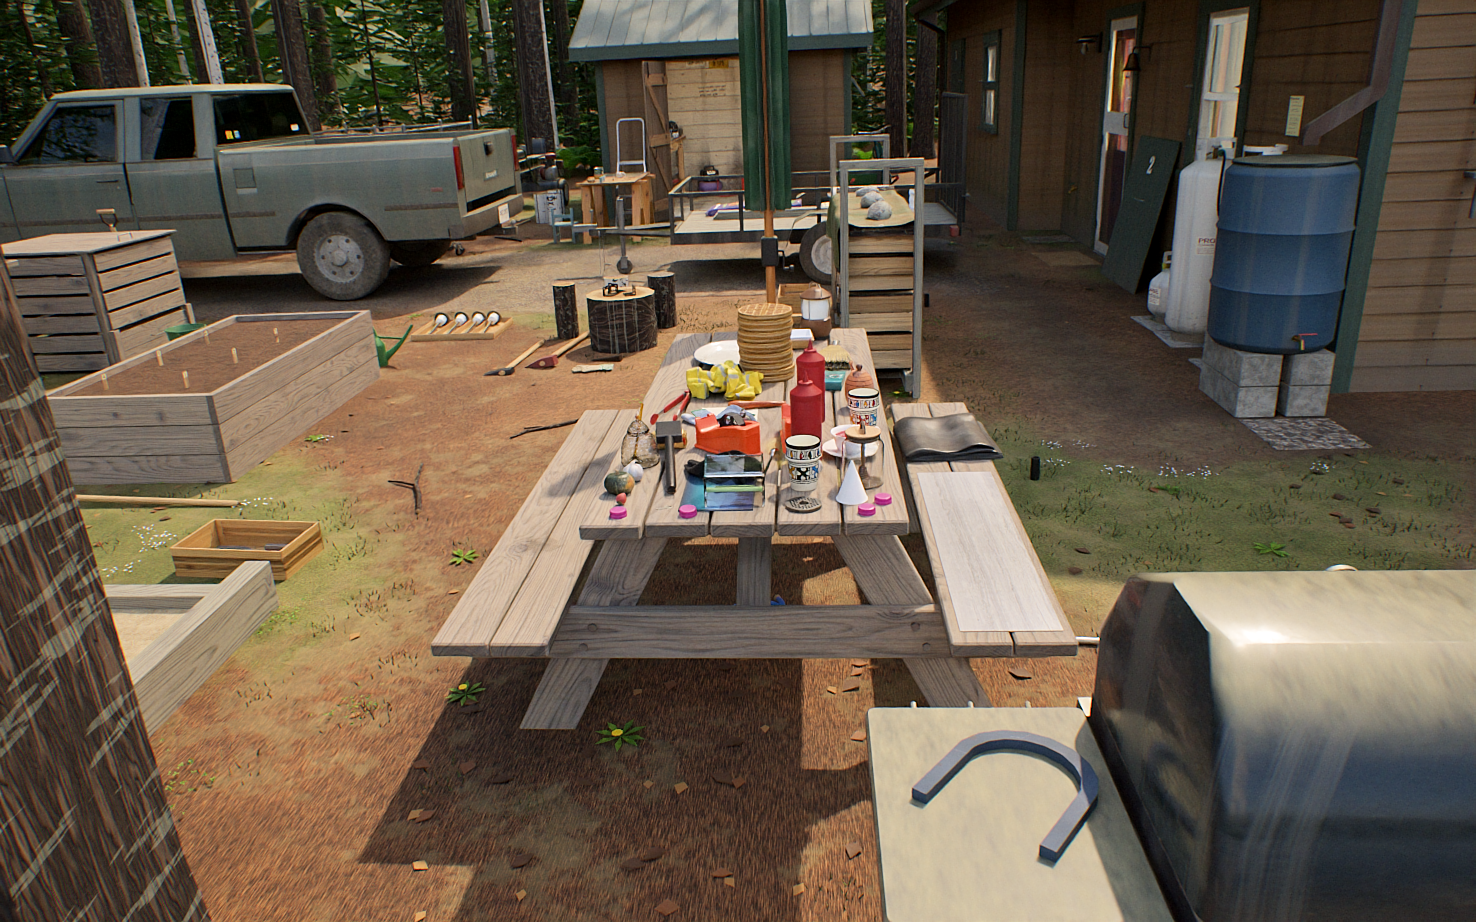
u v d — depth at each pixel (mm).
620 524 2280
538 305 8330
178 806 2550
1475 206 4818
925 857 1144
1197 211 6014
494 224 9300
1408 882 963
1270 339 4819
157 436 4687
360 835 2423
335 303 8849
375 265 8758
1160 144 7708
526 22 17250
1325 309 4761
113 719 1379
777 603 3388
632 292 6778
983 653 2329
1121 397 5361
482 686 3018
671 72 15735
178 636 3015
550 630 2462
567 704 2769
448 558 3863
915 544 3802
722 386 3118
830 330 3788
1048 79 10466
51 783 1241
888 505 2313
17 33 20503
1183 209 6091
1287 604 1113
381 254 8746
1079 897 1077
